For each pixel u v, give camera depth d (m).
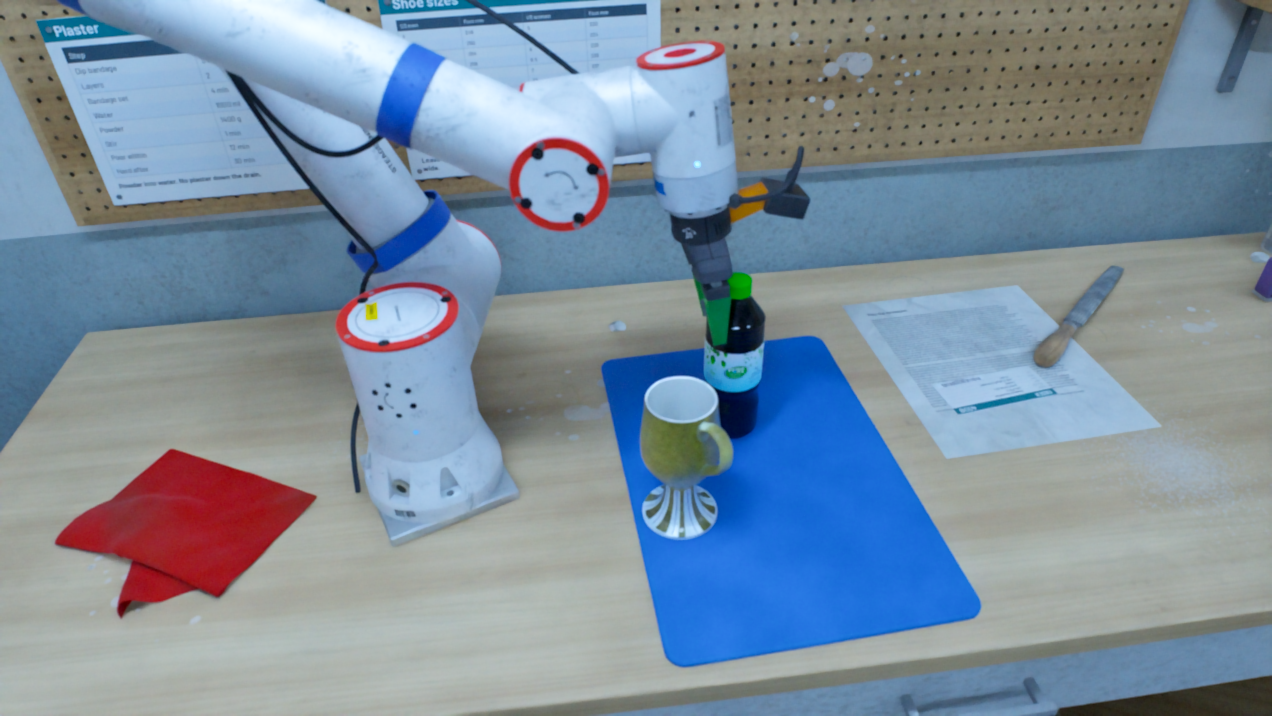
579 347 1.102
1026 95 1.115
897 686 0.772
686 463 0.756
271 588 0.794
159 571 0.812
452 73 0.617
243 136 1.029
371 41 0.602
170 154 1.032
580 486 0.893
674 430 0.738
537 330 1.138
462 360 0.790
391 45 0.608
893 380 1.021
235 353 1.118
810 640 0.724
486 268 0.907
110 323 1.195
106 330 1.201
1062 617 0.736
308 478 0.916
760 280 1.224
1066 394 0.987
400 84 0.603
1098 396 0.982
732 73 1.054
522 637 0.741
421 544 0.834
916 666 0.716
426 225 0.834
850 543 0.811
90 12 0.589
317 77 0.598
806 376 1.028
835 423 0.955
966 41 1.060
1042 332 1.092
